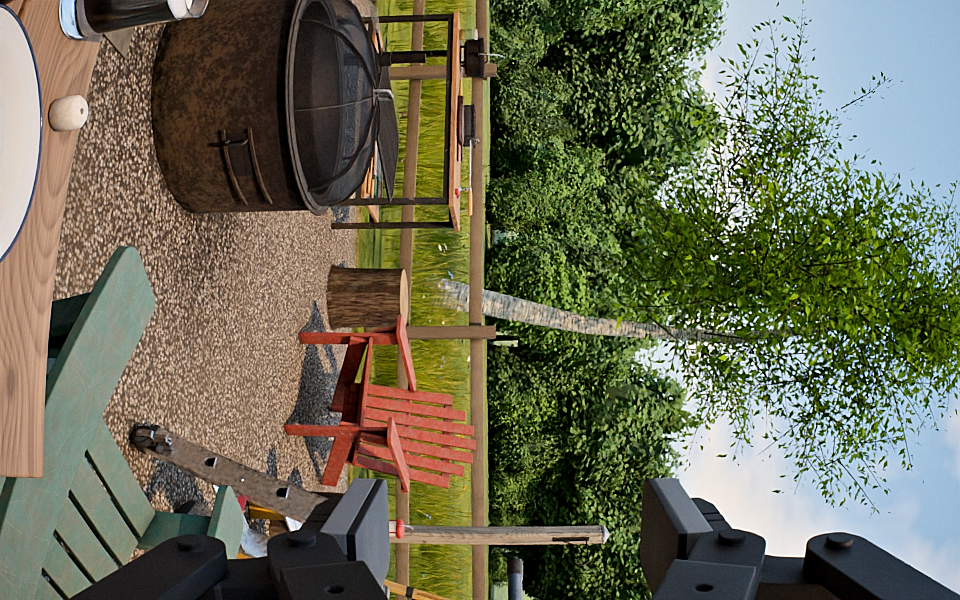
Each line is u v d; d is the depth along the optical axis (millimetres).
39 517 752
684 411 46416
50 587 1057
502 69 48725
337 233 4996
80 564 1167
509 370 39571
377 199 4346
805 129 9614
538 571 41932
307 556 116
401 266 6153
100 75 1845
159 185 2303
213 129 2223
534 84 47086
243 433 3120
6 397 479
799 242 7698
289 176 2336
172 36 2213
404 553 5674
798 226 11613
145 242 2214
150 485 2193
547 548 41585
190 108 2198
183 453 2084
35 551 726
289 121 2212
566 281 35510
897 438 8864
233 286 3034
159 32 2203
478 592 5600
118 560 1285
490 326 5949
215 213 2820
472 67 4743
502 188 37332
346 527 132
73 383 875
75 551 1143
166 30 2227
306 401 4183
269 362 3518
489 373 39549
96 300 949
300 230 4076
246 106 2197
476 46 4706
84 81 590
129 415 2083
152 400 2251
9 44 432
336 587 95
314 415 4354
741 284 8542
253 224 3284
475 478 5793
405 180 6312
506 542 4848
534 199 37068
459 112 4506
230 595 112
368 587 94
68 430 853
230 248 2995
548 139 47326
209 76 2182
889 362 8963
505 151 47446
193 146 2251
